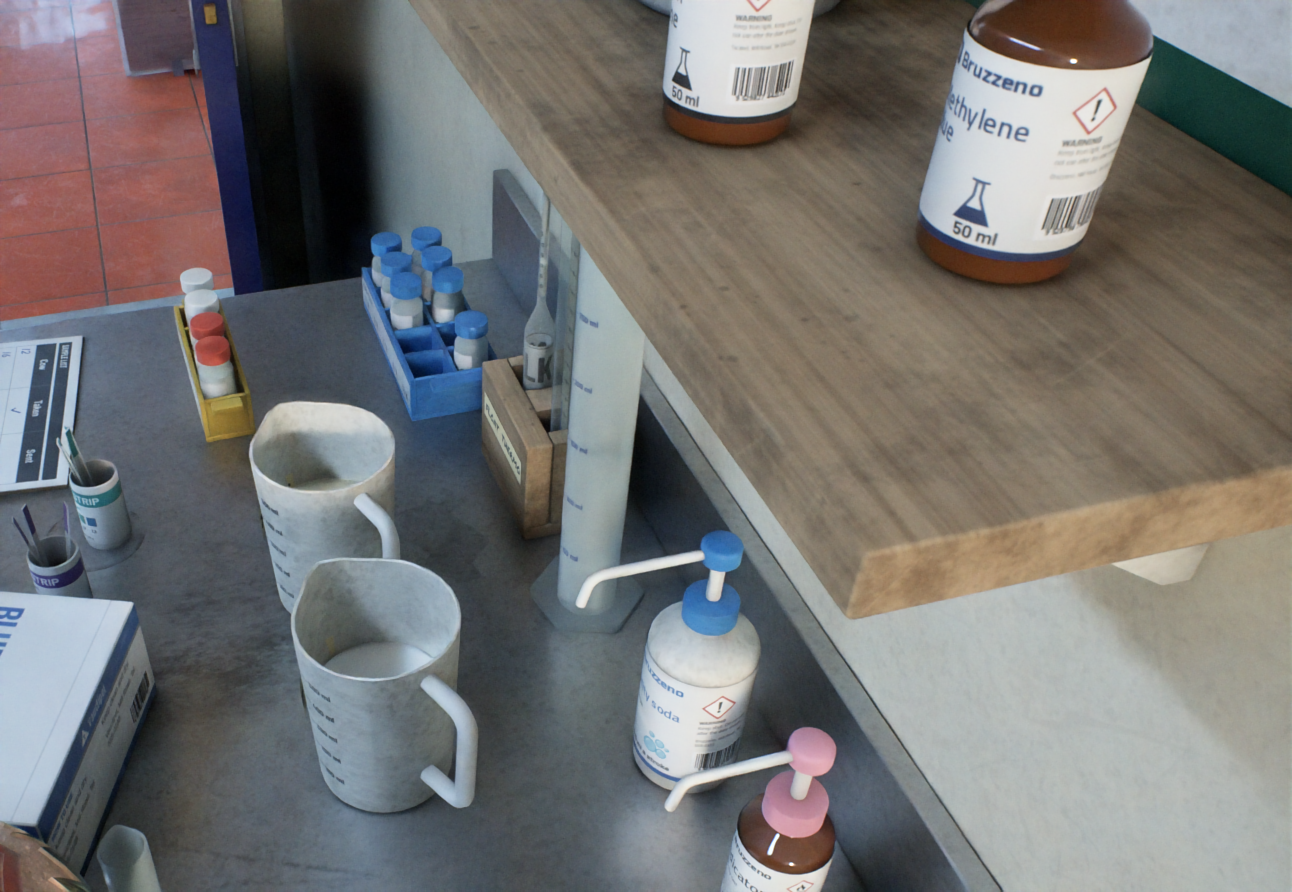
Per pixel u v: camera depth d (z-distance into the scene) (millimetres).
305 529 765
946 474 270
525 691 788
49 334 1102
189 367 1003
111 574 872
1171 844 467
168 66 3806
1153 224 352
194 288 1019
